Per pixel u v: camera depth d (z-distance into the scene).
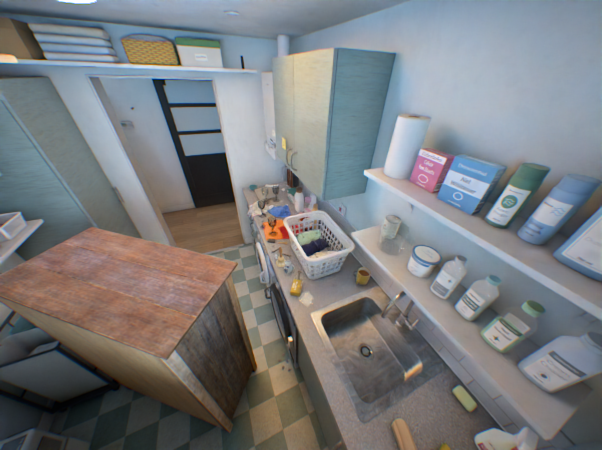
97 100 1.619
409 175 0.842
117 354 0.869
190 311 0.809
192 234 3.134
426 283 0.859
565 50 0.499
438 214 0.636
